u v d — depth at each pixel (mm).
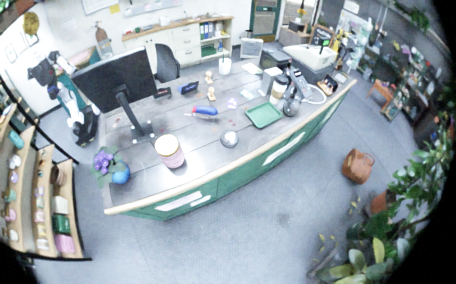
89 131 1597
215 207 1206
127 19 1979
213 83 968
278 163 1413
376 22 1979
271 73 785
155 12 2129
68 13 1330
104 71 426
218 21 2750
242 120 754
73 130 1396
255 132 700
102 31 1746
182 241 971
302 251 783
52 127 1817
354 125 1733
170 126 737
